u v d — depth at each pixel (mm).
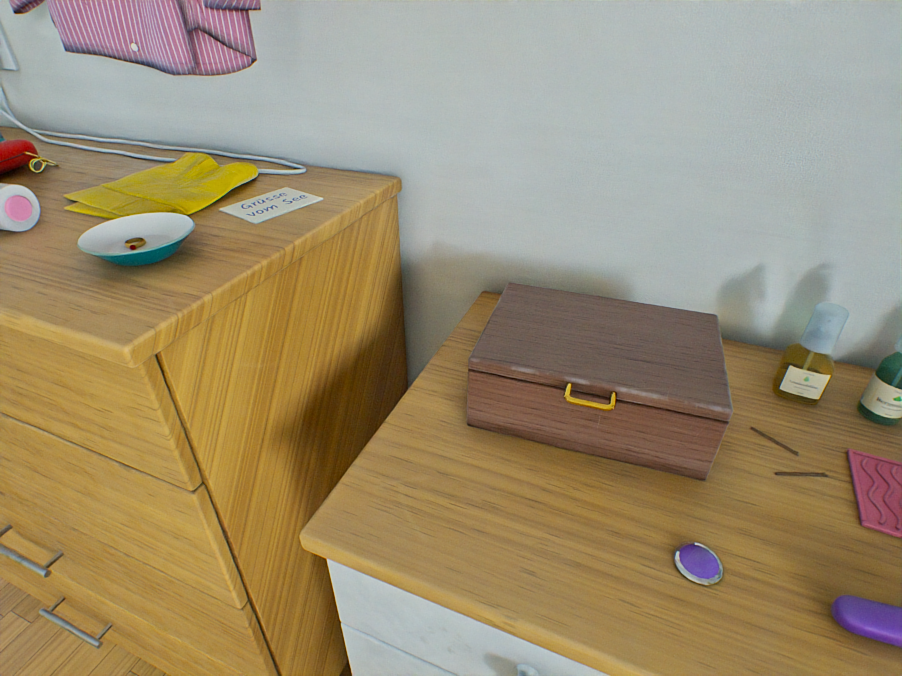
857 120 543
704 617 392
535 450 533
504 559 432
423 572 422
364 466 516
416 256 850
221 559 590
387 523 461
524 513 470
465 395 605
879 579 416
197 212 650
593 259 735
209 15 649
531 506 476
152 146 907
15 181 757
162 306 459
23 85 1004
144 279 502
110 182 704
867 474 503
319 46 732
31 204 606
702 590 409
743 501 480
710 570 416
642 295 734
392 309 858
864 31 506
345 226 658
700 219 653
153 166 816
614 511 471
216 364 515
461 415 577
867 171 562
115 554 728
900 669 360
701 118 598
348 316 732
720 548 440
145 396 460
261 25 749
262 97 810
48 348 487
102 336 420
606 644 376
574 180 690
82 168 809
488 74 664
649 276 716
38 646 1092
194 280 500
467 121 705
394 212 792
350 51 718
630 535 451
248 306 540
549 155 686
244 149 875
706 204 642
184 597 706
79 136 964
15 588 1199
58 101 989
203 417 514
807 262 631
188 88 856
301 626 800
